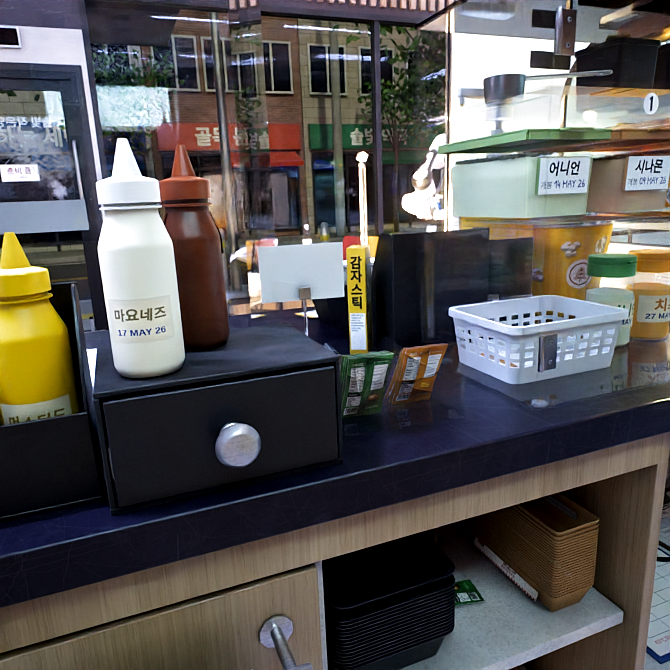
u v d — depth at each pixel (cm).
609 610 72.6
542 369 53.4
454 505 53.5
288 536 47.3
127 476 40.6
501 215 60.9
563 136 55.1
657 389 61.9
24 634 40.7
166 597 44.3
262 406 43.4
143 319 40.1
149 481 41.3
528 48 152.0
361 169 207.6
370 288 81.2
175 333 42.0
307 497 44.8
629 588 71.4
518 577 77.1
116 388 39.7
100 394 39.1
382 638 60.7
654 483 65.9
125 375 41.6
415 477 48.5
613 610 72.5
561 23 46.0
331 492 45.6
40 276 41.2
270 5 438.5
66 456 41.8
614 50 64.5
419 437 52.3
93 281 436.7
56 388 42.3
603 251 90.3
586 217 61.8
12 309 40.5
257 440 40.7
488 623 71.3
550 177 56.7
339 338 90.5
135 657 44.4
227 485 44.2
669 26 70.0
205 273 47.2
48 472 41.5
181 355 42.9
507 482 55.4
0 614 39.7
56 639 42.2
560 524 75.4
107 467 40.4
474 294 79.3
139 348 40.5
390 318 77.4
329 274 61.9
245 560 46.2
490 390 61.7
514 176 57.3
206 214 47.4
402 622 61.5
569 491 79.4
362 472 46.4
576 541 69.4
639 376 63.7
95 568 39.6
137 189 38.7
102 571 39.8
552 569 69.7
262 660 49.0
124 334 40.3
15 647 40.6
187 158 46.8
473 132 150.7
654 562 68.9
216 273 48.1
